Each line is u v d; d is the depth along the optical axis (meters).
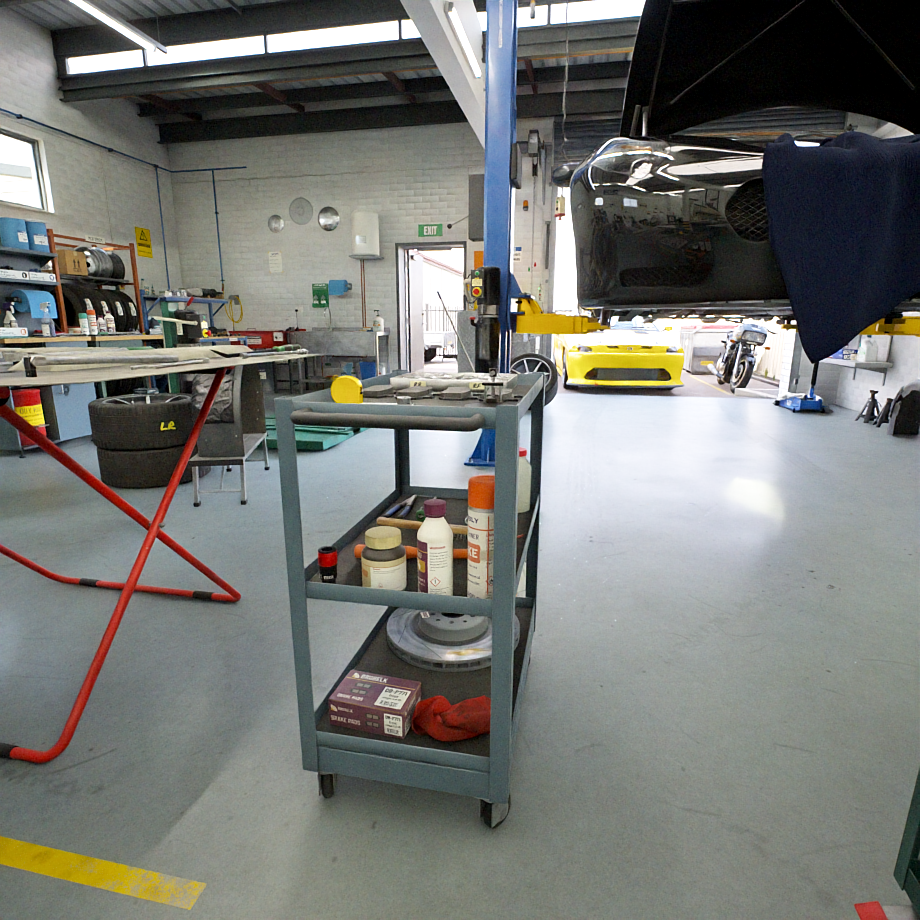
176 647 1.818
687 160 1.772
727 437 5.263
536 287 7.974
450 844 1.130
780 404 7.319
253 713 1.510
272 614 2.028
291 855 1.104
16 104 6.269
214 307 9.033
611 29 5.536
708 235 1.767
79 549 2.605
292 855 1.104
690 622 1.981
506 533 0.967
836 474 3.961
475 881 1.054
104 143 7.448
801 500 3.368
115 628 1.464
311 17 6.061
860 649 1.814
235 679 1.655
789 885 1.044
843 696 1.583
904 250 1.620
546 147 7.526
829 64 2.431
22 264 4.621
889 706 1.540
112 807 1.211
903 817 1.189
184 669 1.702
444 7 4.257
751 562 2.484
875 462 4.314
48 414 4.604
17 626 1.937
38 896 1.018
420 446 4.835
